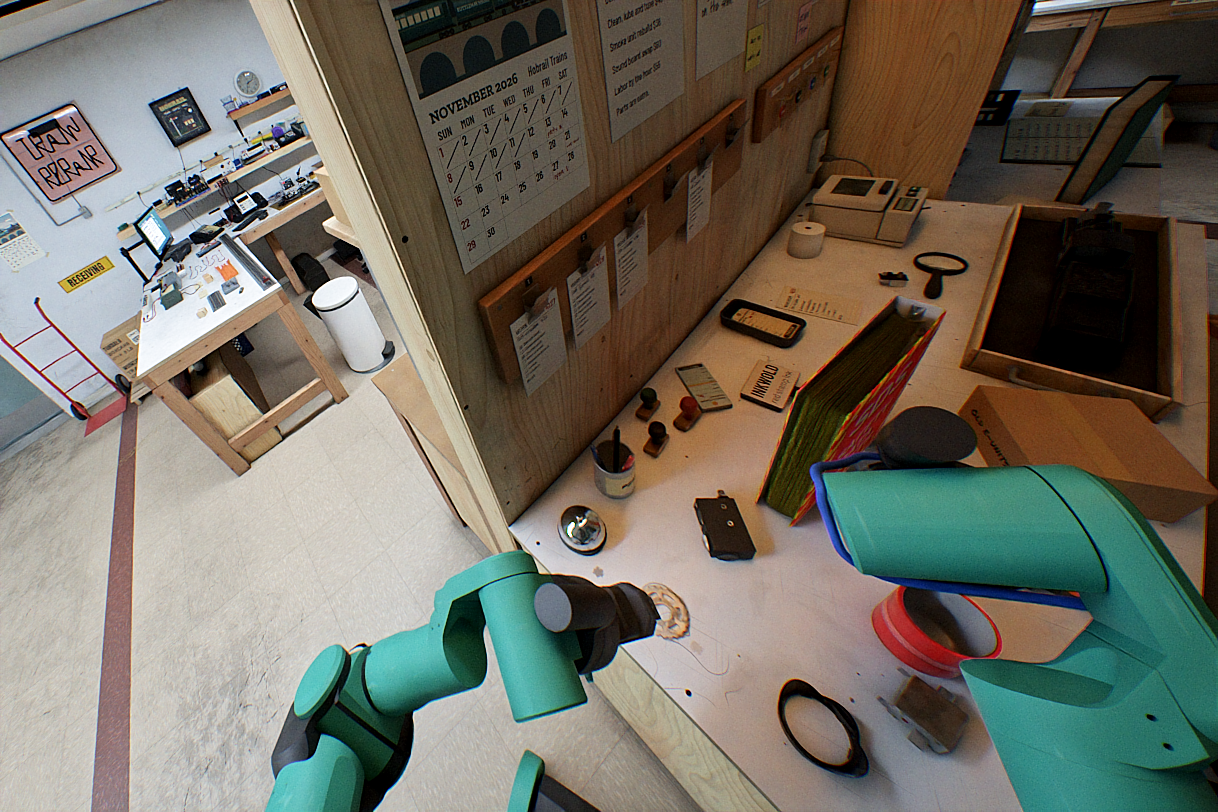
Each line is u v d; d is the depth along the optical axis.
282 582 1.655
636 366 0.820
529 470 0.707
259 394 2.549
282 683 1.340
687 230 0.709
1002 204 1.009
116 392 3.611
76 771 1.291
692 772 0.683
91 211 3.151
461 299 0.479
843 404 0.436
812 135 1.044
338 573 1.611
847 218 0.950
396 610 1.424
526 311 0.512
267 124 3.679
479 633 0.391
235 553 1.845
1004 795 0.331
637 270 0.647
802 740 0.408
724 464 0.680
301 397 2.307
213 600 1.682
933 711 0.373
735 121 0.696
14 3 1.737
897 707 0.385
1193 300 0.575
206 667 1.460
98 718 1.417
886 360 0.451
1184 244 0.646
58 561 2.155
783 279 0.955
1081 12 1.612
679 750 0.668
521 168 0.464
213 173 3.362
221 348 2.281
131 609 1.766
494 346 0.515
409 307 0.470
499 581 0.348
